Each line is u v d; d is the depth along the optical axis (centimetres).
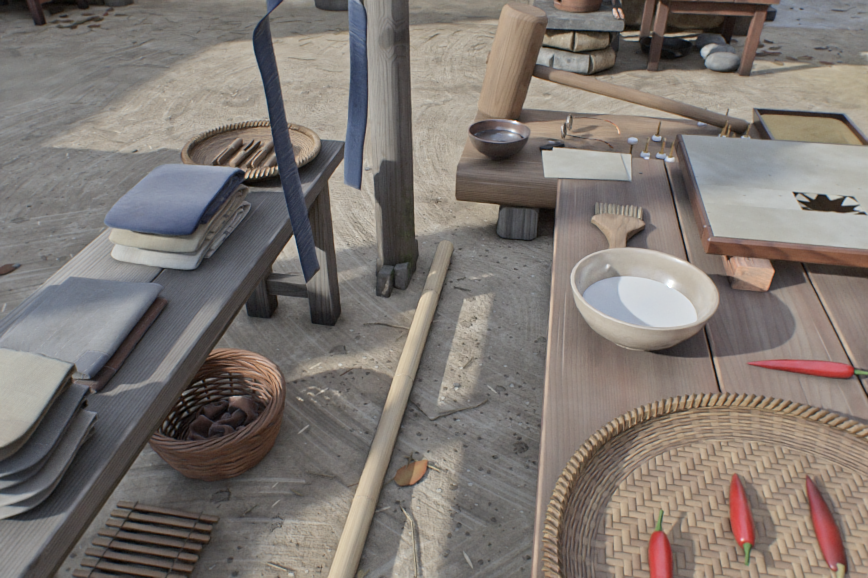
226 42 338.0
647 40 329.8
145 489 111.7
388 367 136.4
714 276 89.0
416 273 165.4
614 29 277.5
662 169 116.4
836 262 84.2
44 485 59.0
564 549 53.6
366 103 108.9
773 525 56.5
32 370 60.7
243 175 104.8
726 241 85.3
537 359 139.0
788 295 85.4
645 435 63.9
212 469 108.8
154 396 73.1
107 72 297.2
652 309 77.0
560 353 76.0
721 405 65.6
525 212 173.3
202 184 97.6
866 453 62.0
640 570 53.1
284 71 299.0
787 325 80.3
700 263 91.6
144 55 318.9
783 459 62.4
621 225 97.2
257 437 108.0
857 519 57.0
